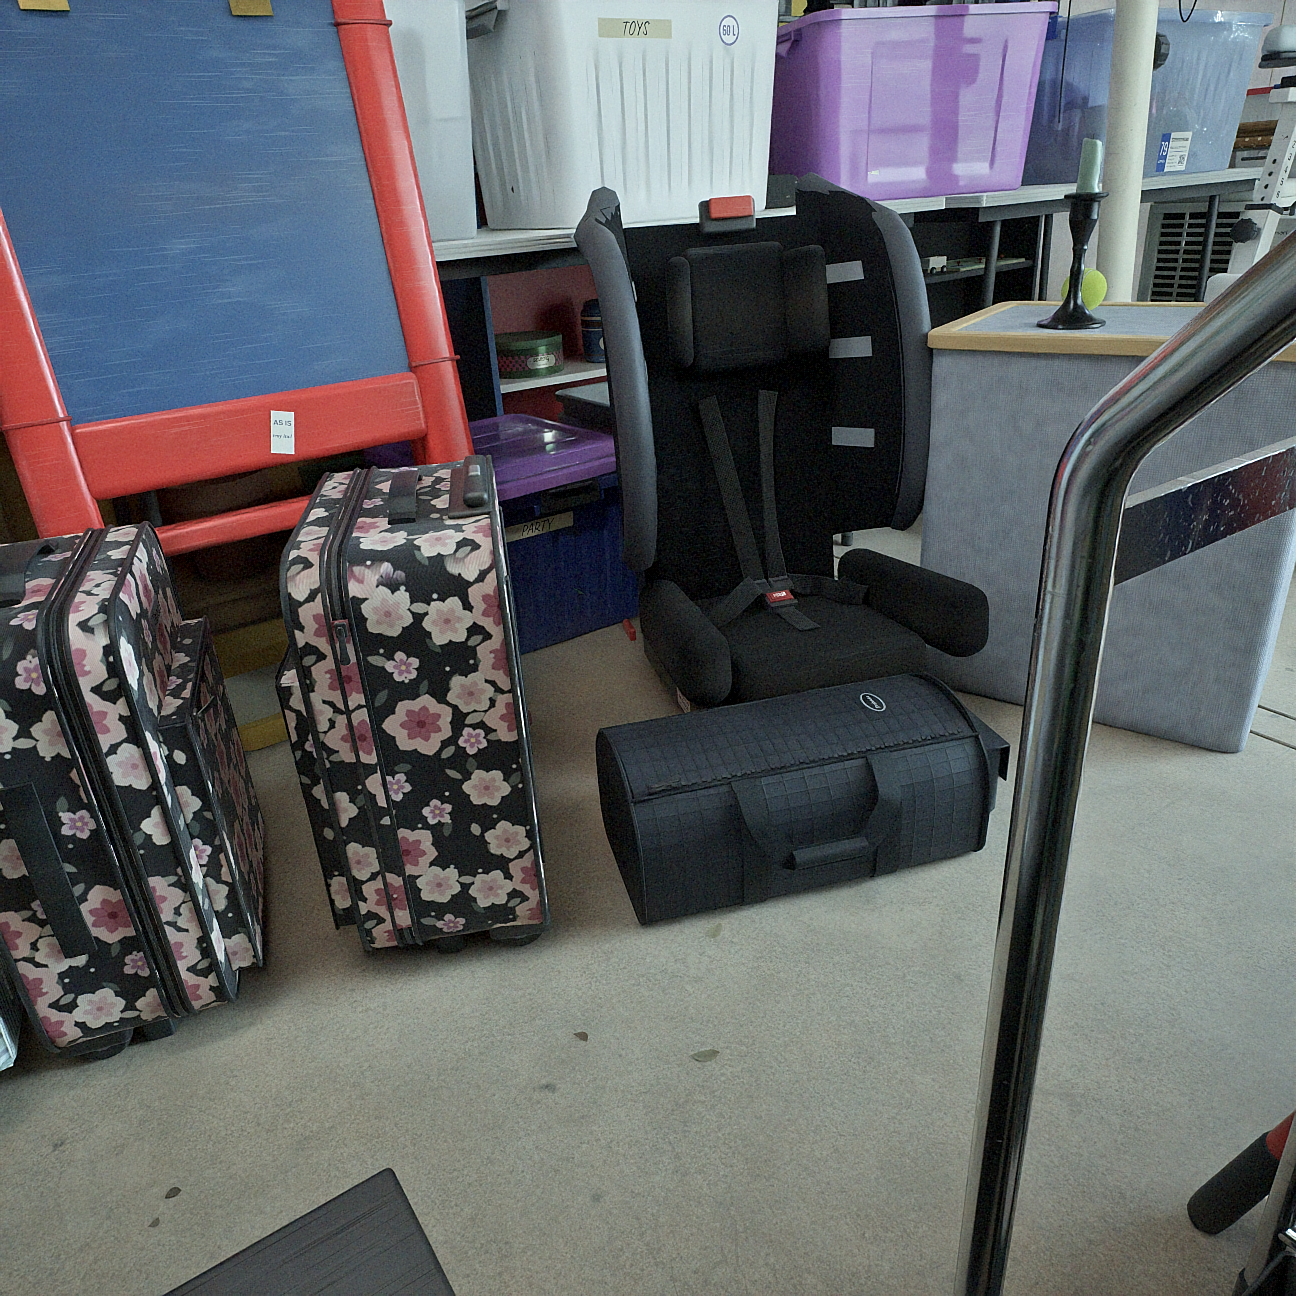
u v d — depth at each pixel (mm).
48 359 1157
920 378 1468
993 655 1573
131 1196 888
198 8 1180
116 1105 980
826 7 2643
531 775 1091
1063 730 282
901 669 1422
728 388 1627
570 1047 1009
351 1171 896
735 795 1123
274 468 2311
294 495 2358
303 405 1314
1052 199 2157
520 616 1837
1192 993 1021
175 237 1209
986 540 1507
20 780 858
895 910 1164
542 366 2359
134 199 1179
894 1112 915
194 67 1188
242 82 1219
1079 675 274
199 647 1078
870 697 1250
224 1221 860
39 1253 844
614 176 1726
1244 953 1067
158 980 976
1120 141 1787
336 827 1000
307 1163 907
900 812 1158
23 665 829
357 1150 916
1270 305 204
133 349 1206
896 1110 917
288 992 1107
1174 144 2395
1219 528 302
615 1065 985
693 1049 997
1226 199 2725
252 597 2112
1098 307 1585
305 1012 1077
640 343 1369
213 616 2079
